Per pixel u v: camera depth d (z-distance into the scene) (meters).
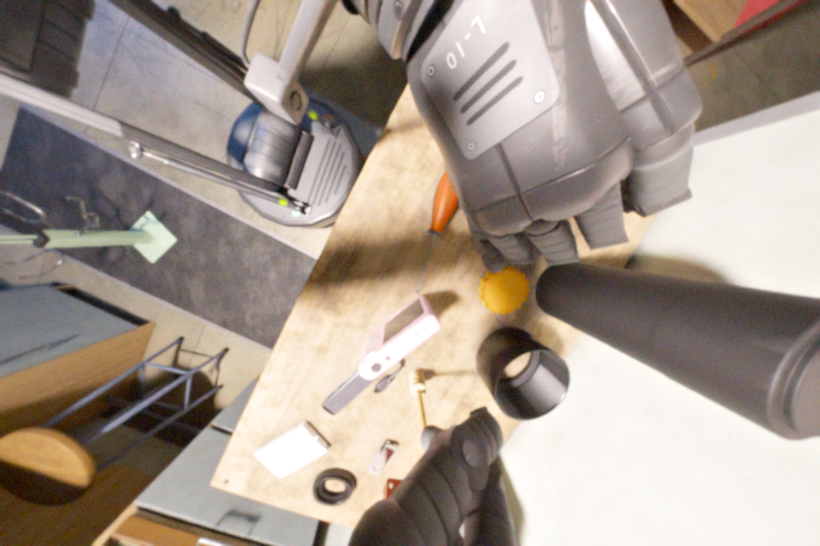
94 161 0.791
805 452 0.099
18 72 0.243
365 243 0.201
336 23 0.798
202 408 0.997
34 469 0.465
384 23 0.055
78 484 0.483
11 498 0.564
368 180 0.192
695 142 0.223
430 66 0.060
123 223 0.837
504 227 0.086
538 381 0.217
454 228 0.206
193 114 0.802
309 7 0.068
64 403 0.691
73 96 0.750
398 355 0.160
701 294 0.105
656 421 0.155
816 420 0.075
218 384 0.985
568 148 0.056
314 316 0.207
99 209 0.820
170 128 0.801
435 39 0.056
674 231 0.205
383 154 0.190
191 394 0.981
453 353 0.227
